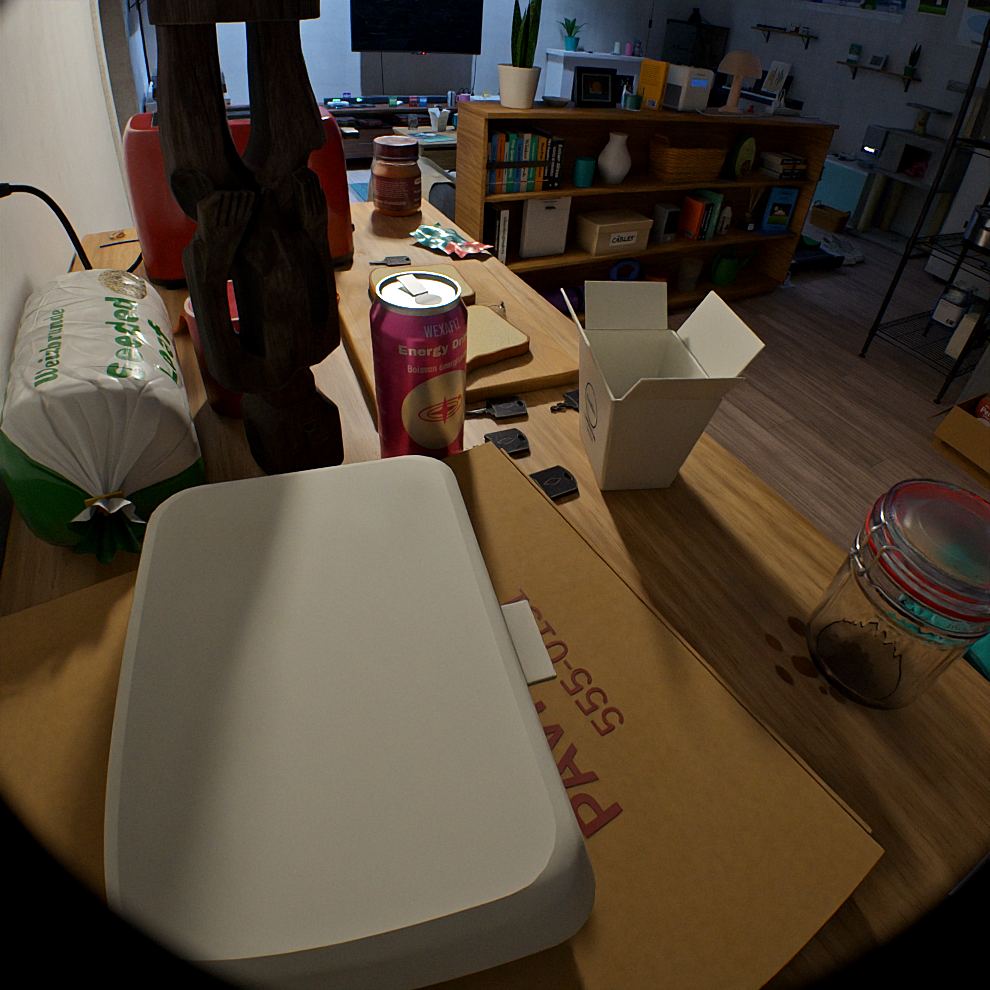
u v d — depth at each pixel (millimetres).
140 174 592
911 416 2256
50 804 201
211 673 192
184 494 260
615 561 400
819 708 318
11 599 322
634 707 272
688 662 294
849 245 3786
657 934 193
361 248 826
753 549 419
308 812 160
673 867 214
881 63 4149
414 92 4774
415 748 180
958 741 300
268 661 199
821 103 4770
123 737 169
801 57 4811
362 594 226
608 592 327
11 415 295
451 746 181
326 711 186
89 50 1151
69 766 217
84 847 190
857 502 1806
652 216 2593
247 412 409
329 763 173
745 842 223
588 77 2017
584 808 232
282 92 293
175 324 611
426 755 178
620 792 239
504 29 4823
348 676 198
